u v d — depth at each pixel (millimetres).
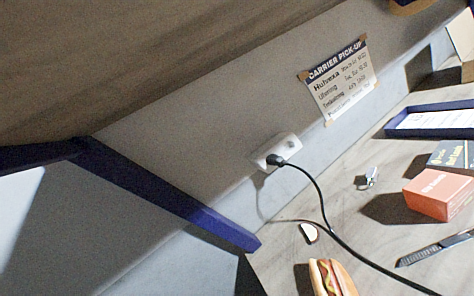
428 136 399
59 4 54
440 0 574
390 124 479
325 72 402
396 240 263
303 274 289
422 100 541
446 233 240
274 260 336
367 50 454
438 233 245
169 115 274
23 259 232
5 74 67
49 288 254
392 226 282
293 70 365
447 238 230
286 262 321
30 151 134
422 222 266
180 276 354
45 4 52
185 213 280
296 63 364
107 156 213
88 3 59
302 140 426
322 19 369
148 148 271
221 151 331
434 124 422
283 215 425
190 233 342
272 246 366
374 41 466
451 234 237
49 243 241
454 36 456
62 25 61
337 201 379
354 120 507
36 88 84
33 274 241
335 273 240
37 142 149
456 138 362
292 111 390
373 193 351
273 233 394
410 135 428
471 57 501
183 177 308
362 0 410
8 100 81
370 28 446
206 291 396
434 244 233
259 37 245
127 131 253
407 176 345
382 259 252
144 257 309
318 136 450
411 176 340
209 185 336
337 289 224
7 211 214
